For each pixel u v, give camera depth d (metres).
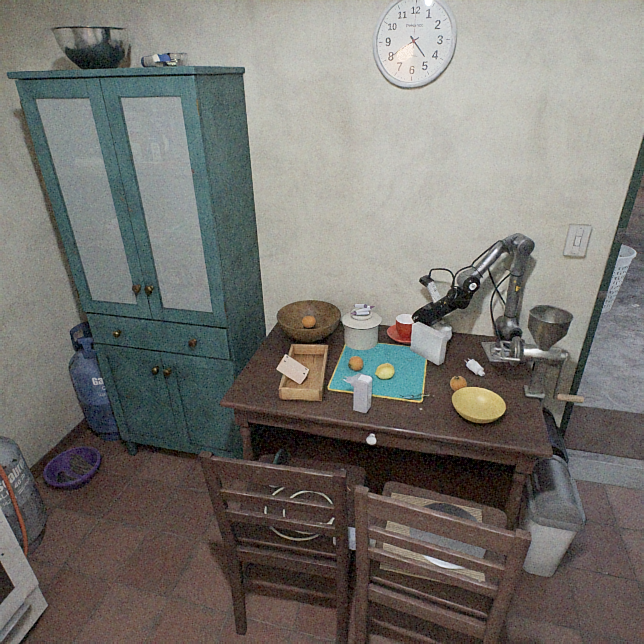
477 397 1.583
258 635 1.650
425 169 1.761
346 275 2.052
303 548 1.452
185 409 2.165
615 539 1.953
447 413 1.552
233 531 1.447
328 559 1.903
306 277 2.108
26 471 1.875
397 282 2.006
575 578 1.808
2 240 2.015
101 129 1.603
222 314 1.842
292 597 1.768
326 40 1.644
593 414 2.654
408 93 1.656
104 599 1.777
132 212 1.727
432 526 1.081
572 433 2.519
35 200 2.157
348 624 1.676
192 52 1.779
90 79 1.529
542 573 1.808
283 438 2.544
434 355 1.798
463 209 1.794
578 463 2.334
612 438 2.478
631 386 2.886
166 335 1.970
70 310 2.434
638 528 1.997
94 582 1.838
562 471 1.745
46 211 2.223
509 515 1.588
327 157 1.834
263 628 1.671
